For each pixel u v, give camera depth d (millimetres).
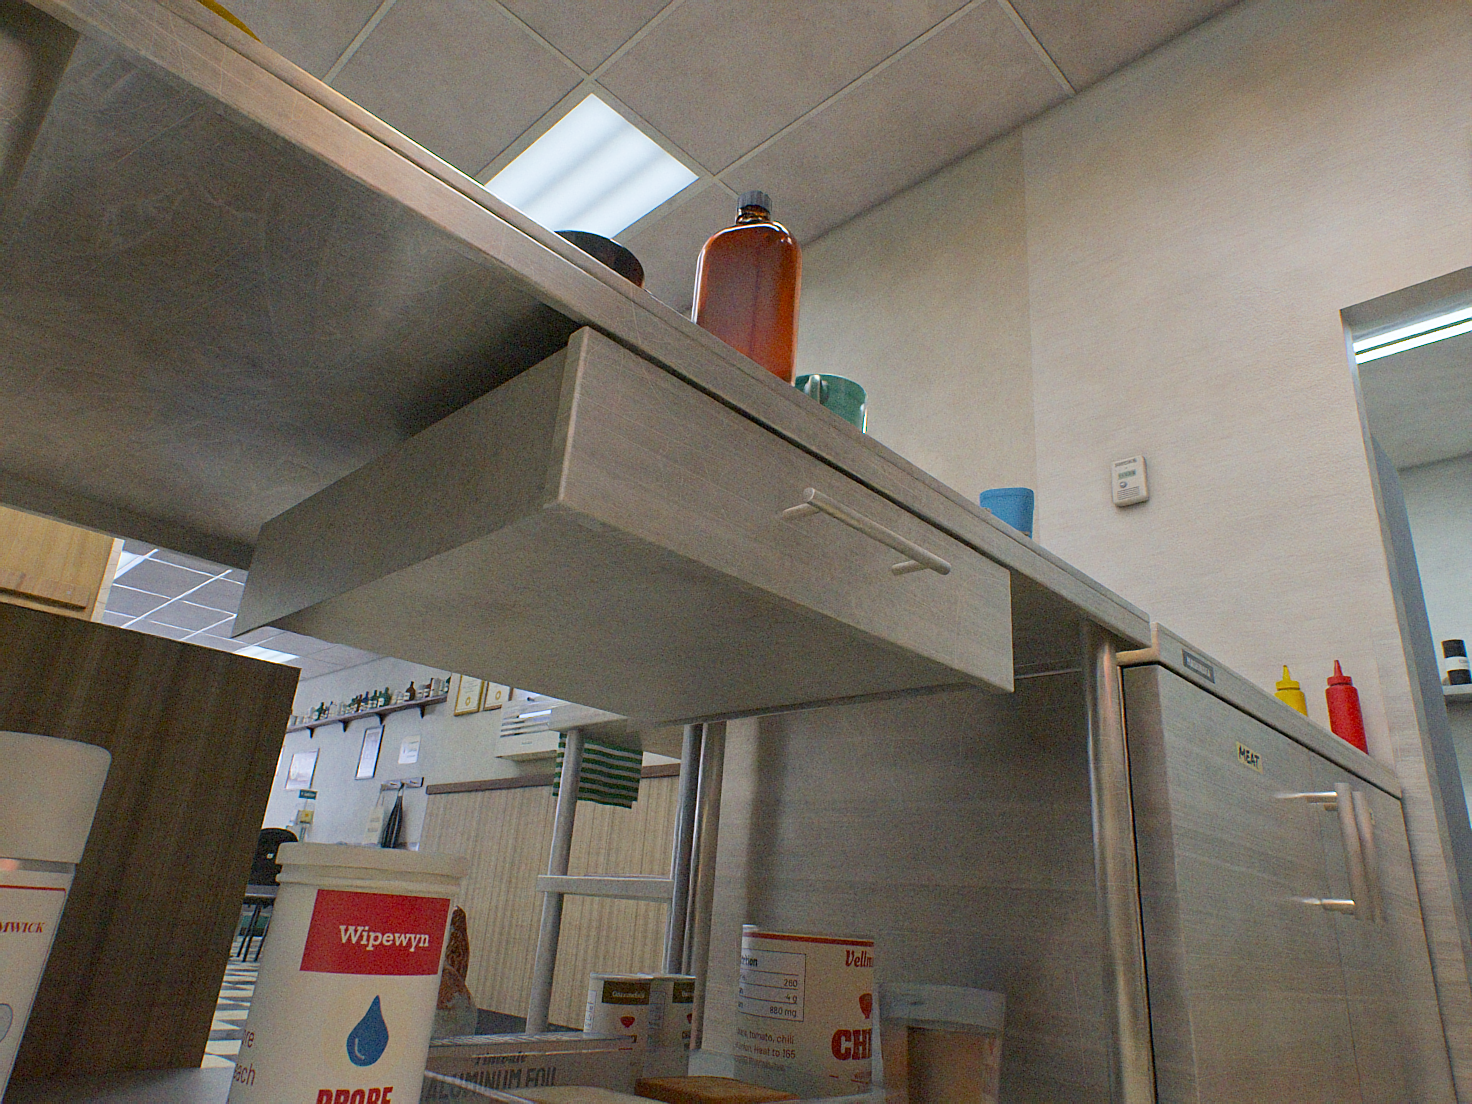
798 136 3498
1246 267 2619
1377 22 2581
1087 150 3136
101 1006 993
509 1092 690
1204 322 2655
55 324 729
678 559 646
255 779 1140
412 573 752
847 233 3875
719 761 1592
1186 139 2883
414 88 3427
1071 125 3218
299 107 496
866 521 721
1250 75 2799
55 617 1032
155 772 1069
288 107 491
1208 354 2617
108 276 665
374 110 3536
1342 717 2039
